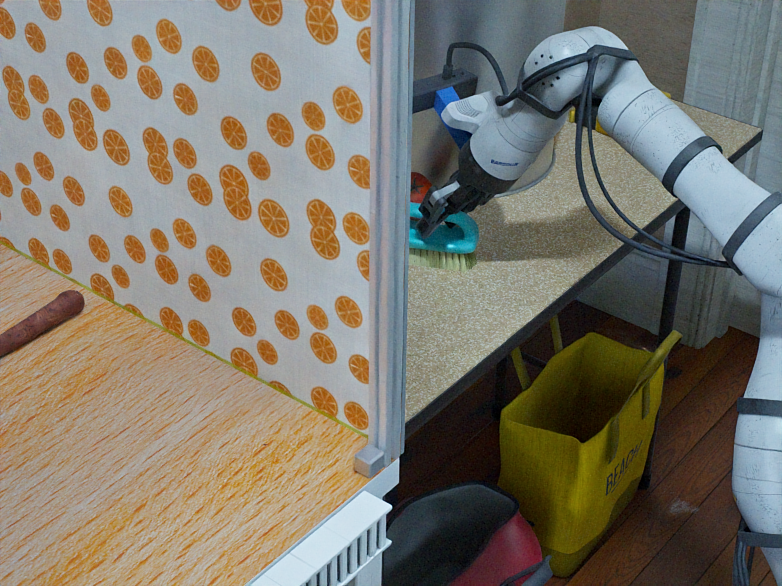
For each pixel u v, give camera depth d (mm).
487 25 1809
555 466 2234
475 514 2321
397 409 1195
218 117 1181
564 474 2231
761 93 2605
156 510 1170
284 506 1176
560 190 1974
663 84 2669
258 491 1190
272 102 1131
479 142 1654
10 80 1350
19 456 1222
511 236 1875
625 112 1494
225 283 1278
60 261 1437
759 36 2518
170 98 1210
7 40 1324
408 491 2528
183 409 1277
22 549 1131
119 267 1374
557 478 2240
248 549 1135
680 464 2596
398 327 1147
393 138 1041
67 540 1140
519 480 2290
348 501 1186
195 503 1177
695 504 2510
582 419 2522
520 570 2181
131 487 1192
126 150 1283
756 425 1416
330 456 1228
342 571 1158
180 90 1197
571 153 2061
